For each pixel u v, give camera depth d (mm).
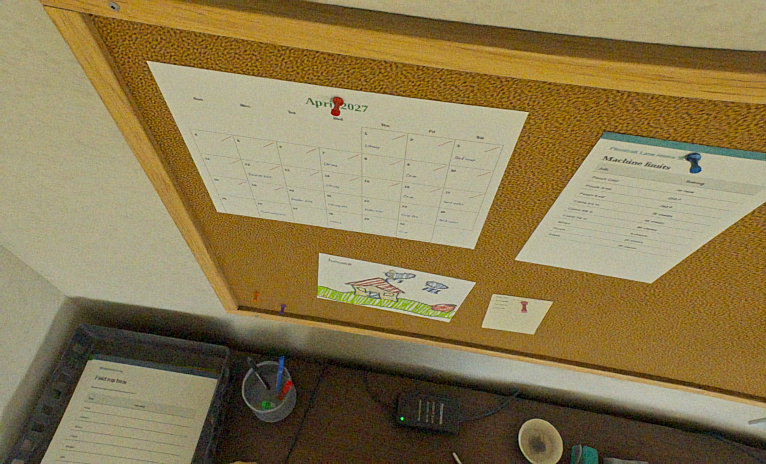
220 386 953
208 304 909
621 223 496
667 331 685
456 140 430
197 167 524
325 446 976
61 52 435
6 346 854
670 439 1008
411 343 925
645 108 375
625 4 324
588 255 554
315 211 562
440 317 767
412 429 995
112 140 529
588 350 786
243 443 975
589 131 401
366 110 416
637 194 456
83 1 360
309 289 755
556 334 753
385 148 453
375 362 1060
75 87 469
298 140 462
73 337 928
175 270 798
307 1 354
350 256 644
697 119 378
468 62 350
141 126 470
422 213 533
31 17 409
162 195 566
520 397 1105
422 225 553
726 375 777
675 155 410
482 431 998
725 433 1058
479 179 470
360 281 702
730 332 657
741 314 614
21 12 407
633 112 380
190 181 550
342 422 996
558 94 375
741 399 821
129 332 935
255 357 1048
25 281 866
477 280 647
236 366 1017
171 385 948
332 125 438
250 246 662
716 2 318
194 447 902
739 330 649
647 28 336
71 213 683
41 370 945
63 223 712
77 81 462
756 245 496
